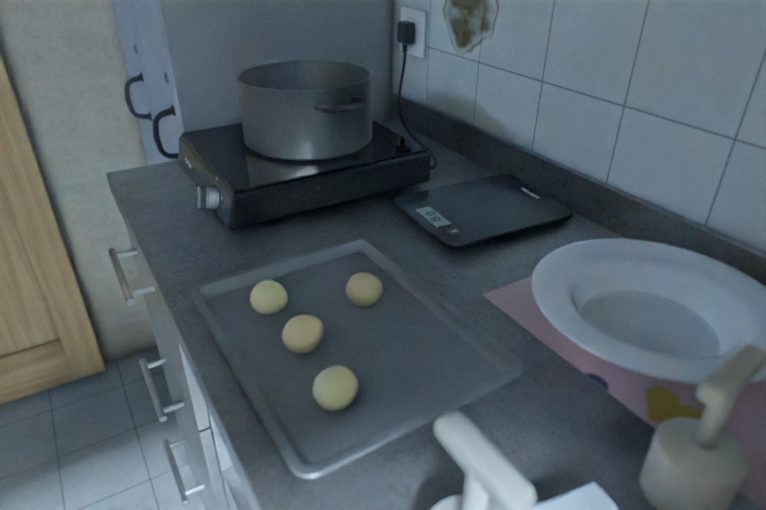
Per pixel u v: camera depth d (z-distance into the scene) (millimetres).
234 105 1064
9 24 1338
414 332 605
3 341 1620
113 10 1382
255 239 785
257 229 810
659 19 676
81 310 1685
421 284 662
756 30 591
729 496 403
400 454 473
